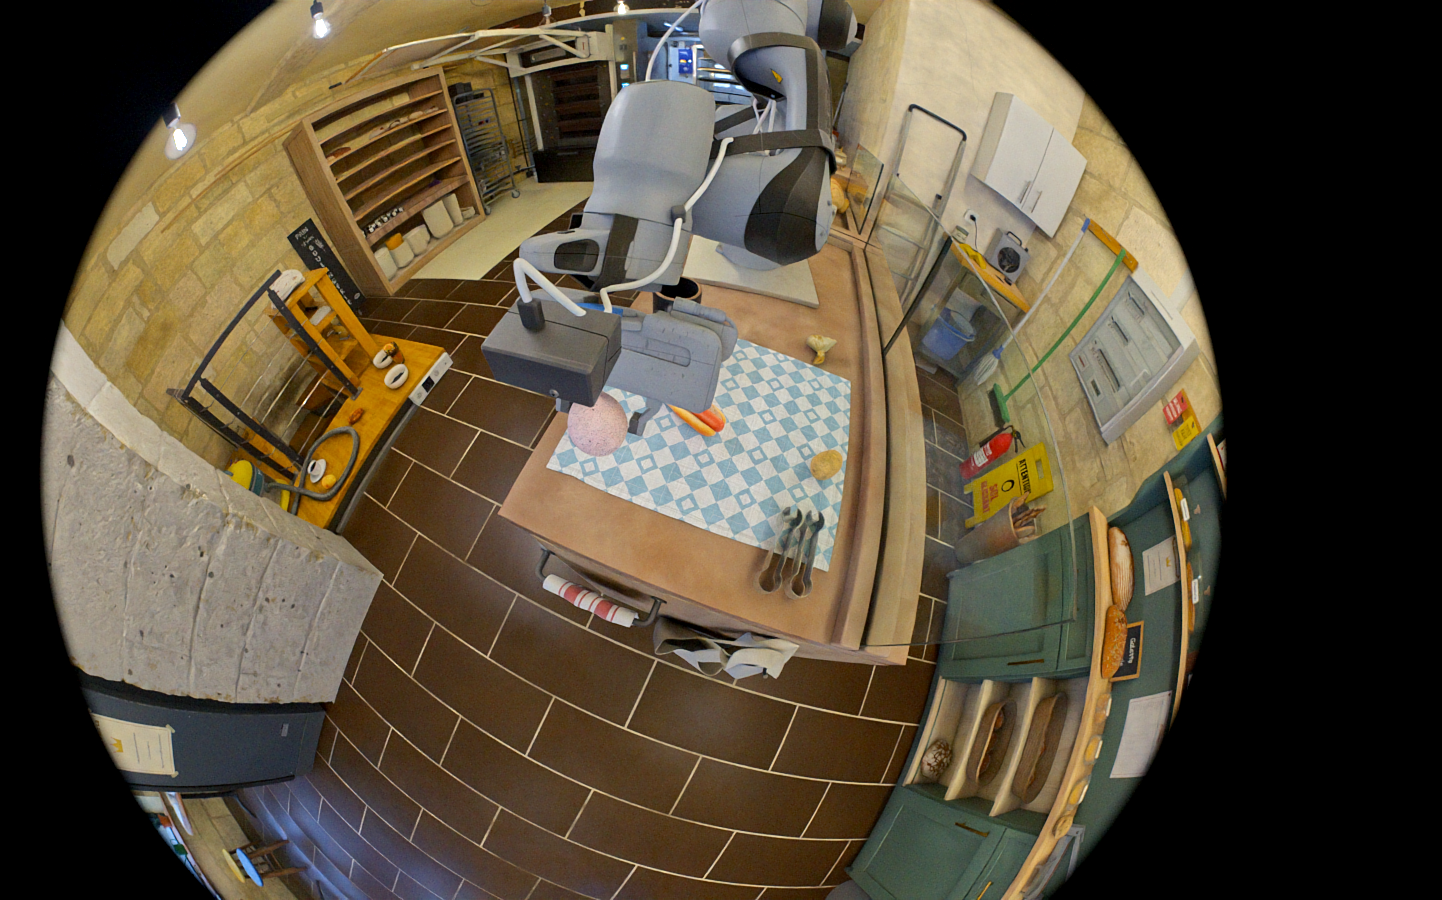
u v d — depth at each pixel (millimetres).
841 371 554
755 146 178
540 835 806
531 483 481
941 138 637
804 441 488
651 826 831
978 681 717
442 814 811
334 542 1202
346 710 994
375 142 1441
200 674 323
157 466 253
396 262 2356
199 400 1139
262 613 661
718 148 192
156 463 252
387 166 1877
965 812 327
